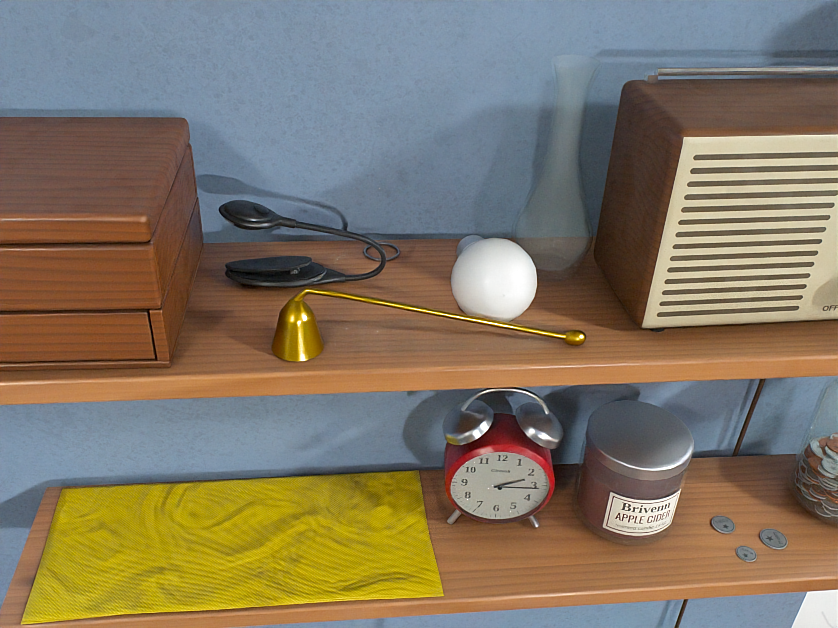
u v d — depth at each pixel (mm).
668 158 504
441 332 568
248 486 795
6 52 583
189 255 592
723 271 547
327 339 557
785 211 528
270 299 596
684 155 497
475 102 636
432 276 631
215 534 744
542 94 638
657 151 519
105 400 522
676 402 827
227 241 681
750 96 547
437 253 661
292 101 622
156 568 710
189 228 593
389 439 817
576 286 625
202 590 693
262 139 636
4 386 508
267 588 697
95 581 697
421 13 596
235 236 679
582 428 834
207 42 593
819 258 552
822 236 542
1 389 509
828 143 505
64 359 514
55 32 579
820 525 780
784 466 846
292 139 638
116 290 490
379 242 668
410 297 604
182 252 566
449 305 597
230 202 582
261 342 551
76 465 797
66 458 791
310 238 687
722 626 1044
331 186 663
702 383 817
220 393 527
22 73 592
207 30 588
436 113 638
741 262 545
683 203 515
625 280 581
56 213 464
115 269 482
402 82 622
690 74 564
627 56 628
